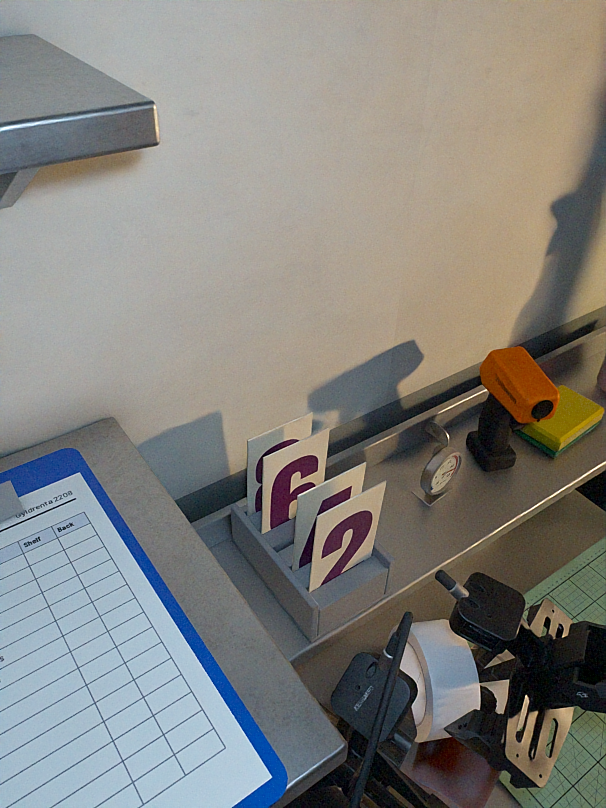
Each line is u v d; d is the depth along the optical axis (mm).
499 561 1082
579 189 818
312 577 605
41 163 273
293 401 717
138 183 483
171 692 384
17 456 538
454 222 713
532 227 803
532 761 495
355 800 423
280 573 631
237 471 725
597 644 490
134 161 473
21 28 390
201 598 438
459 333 834
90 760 354
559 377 979
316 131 549
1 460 534
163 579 449
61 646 405
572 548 1107
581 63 695
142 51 436
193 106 476
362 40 528
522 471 822
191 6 439
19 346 497
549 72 674
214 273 566
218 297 582
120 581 443
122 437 559
